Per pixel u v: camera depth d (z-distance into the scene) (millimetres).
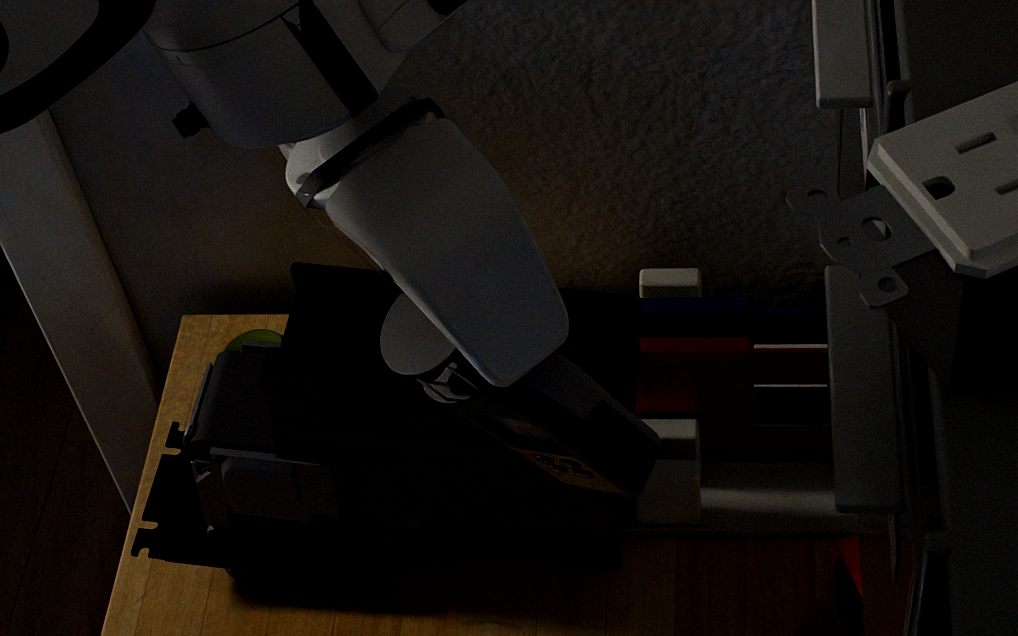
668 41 1025
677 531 1060
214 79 603
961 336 332
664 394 1038
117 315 1242
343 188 635
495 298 609
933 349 345
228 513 1021
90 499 2205
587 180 1120
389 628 1046
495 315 612
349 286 940
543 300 618
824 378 1014
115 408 1330
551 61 1045
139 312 1263
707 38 1021
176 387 1184
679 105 1063
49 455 2258
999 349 337
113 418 1340
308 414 928
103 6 557
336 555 1044
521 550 1024
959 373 340
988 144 332
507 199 603
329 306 931
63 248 1191
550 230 1159
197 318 1222
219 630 1058
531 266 611
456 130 631
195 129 633
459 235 600
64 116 1115
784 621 1020
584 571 1056
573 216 1147
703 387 1030
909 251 323
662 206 1133
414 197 610
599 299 931
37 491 2223
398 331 725
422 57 1051
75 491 2216
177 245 1203
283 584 1074
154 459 1147
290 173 674
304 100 606
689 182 1114
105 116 1112
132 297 1251
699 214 1136
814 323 1024
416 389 897
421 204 606
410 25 617
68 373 1301
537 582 1055
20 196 1154
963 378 341
